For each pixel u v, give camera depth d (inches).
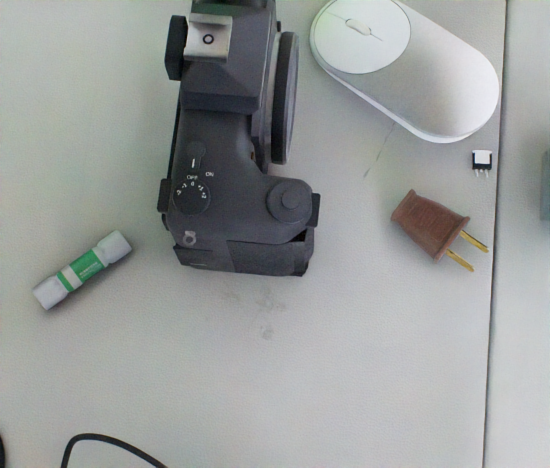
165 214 18.00
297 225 17.79
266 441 19.65
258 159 19.16
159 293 20.45
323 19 21.62
